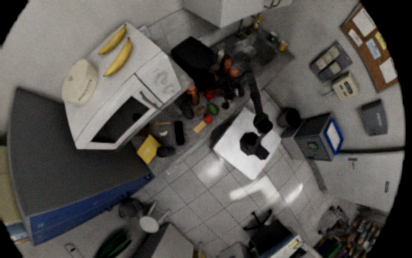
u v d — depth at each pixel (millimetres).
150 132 997
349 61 374
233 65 997
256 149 989
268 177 1704
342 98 609
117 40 350
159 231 1560
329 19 298
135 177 742
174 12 522
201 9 444
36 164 188
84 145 370
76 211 349
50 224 187
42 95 308
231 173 1767
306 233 1444
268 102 1821
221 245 1635
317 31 500
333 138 856
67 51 297
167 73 422
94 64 375
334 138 854
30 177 142
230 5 359
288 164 1689
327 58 581
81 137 345
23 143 152
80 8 186
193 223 1728
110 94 346
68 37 250
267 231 1084
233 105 961
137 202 1765
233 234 1645
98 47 387
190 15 596
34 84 229
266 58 1148
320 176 1443
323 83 814
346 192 833
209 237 1674
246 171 1055
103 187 454
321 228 1385
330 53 523
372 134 335
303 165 1653
